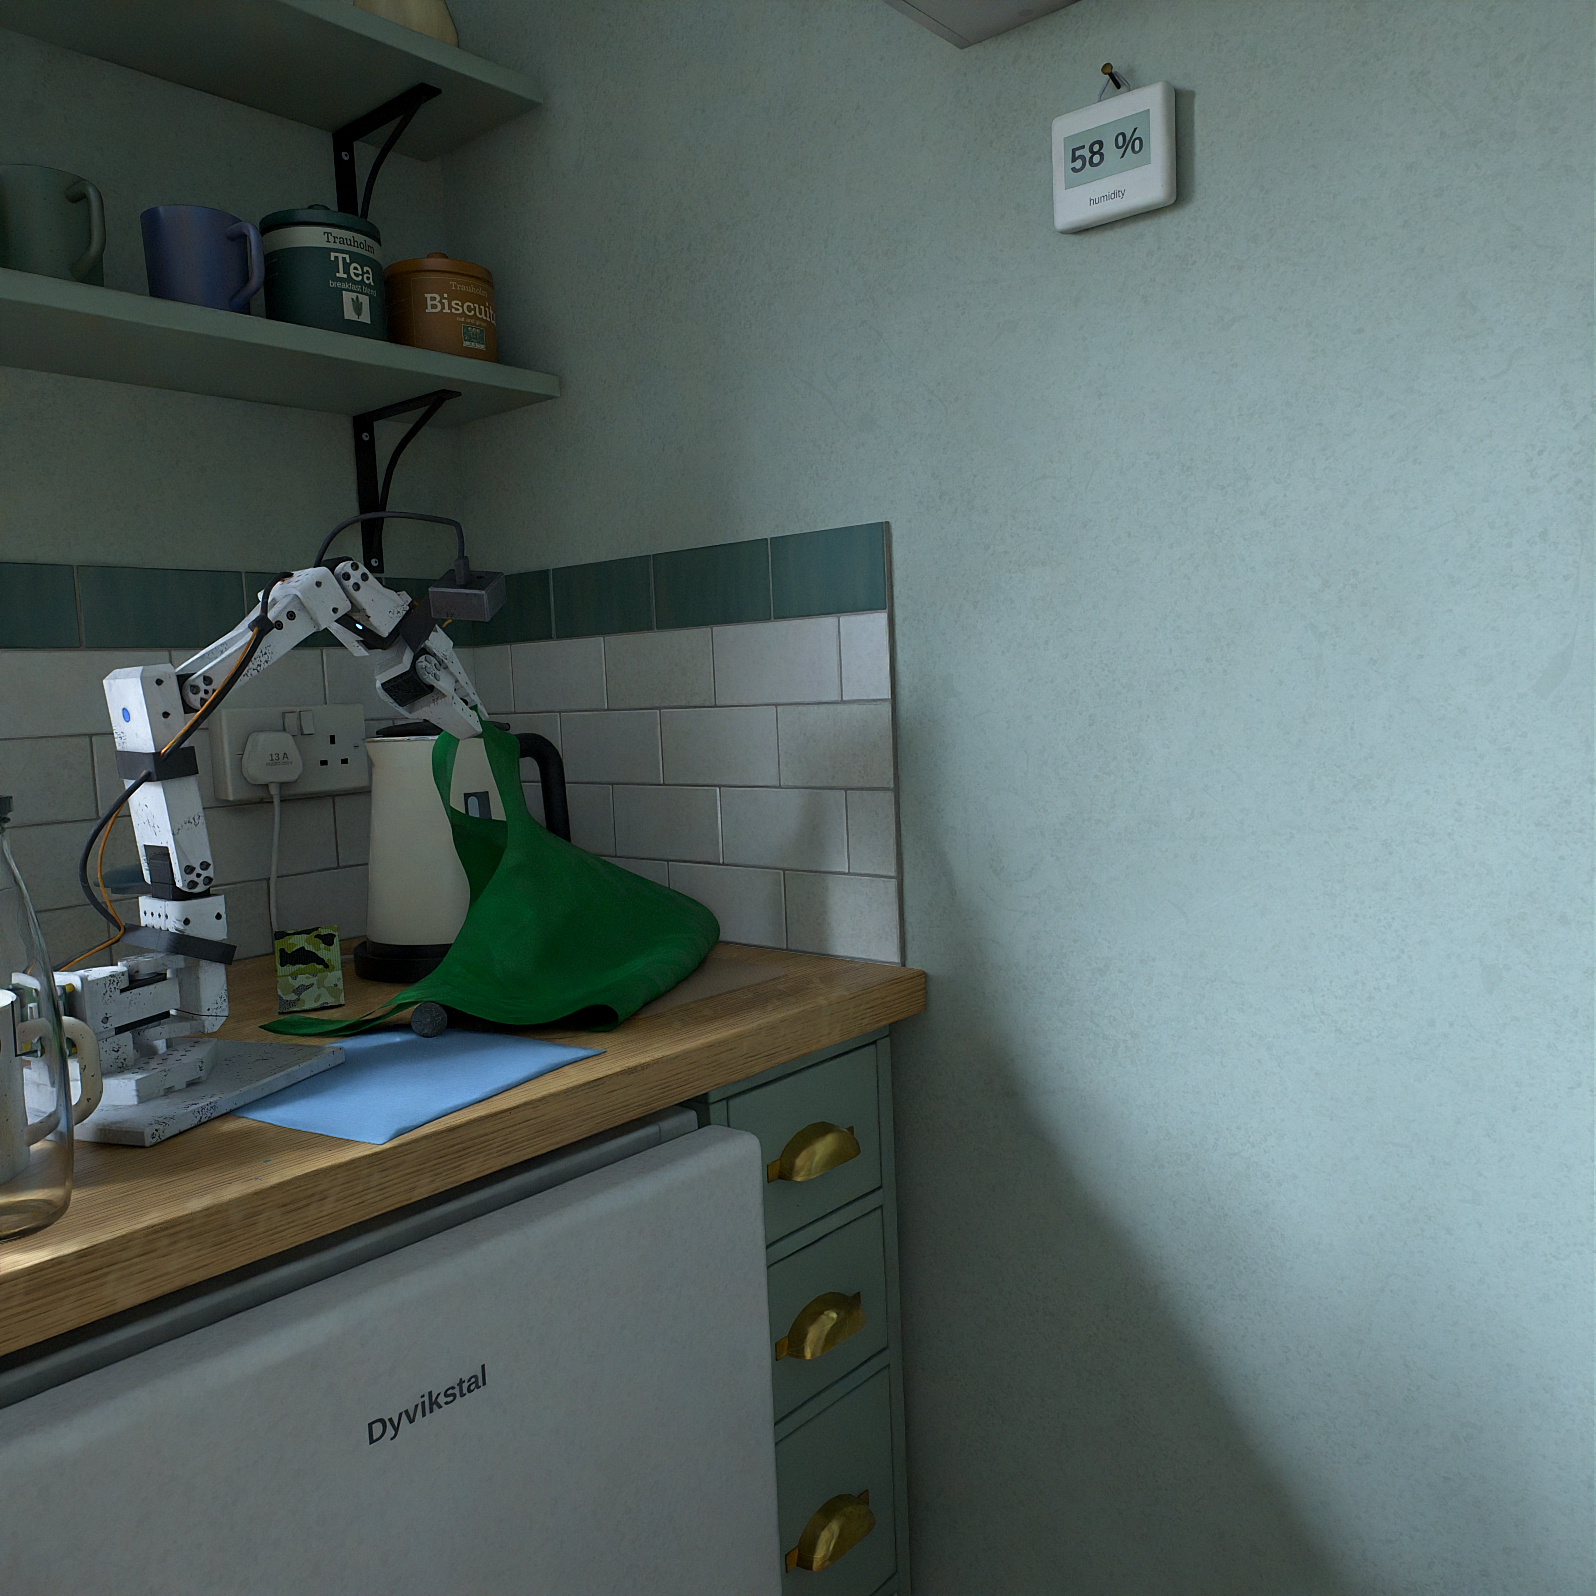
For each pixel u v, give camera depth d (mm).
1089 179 927
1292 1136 922
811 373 1130
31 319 981
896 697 1106
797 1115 1018
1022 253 990
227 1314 674
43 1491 550
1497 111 780
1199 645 931
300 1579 640
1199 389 913
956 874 1084
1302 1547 948
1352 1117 894
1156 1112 988
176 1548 593
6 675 1110
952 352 1038
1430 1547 889
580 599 1341
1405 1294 883
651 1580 821
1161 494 938
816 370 1127
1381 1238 890
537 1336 747
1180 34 897
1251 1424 964
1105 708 983
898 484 1084
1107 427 960
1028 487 1006
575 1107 816
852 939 1153
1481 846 825
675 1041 908
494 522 1431
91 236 985
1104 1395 1042
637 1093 855
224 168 1248
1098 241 950
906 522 1082
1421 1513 890
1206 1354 981
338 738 1307
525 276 1358
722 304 1188
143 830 840
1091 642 985
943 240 1033
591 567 1325
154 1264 622
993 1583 1132
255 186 1272
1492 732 815
